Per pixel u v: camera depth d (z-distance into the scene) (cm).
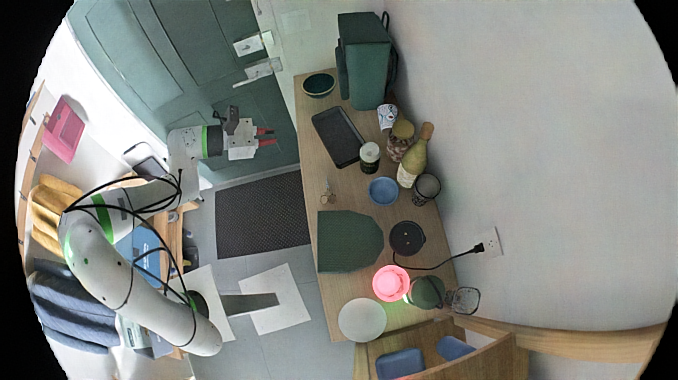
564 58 16.4
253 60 88.1
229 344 132.9
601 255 15.9
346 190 79.4
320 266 67.1
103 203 25.4
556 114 22.2
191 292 63.8
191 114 103.0
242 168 171.0
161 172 128.1
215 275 153.4
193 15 53.0
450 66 48.3
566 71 17.1
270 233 165.2
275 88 109.0
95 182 75.4
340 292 67.4
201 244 162.4
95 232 17.1
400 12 63.1
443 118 61.1
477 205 52.8
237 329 138.2
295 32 80.2
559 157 23.8
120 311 17.9
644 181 7.8
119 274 18.9
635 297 7.0
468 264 61.6
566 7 10.6
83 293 40.0
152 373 72.3
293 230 165.8
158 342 77.6
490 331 40.8
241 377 122.2
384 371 53.6
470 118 47.5
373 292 67.2
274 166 180.8
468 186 55.9
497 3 23.3
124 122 80.3
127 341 60.1
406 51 71.5
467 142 51.7
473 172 52.0
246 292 148.2
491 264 48.7
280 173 183.3
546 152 26.6
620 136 11.0
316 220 75.9
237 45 73.9
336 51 80.3
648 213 7.1
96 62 35.4
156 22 44.9
